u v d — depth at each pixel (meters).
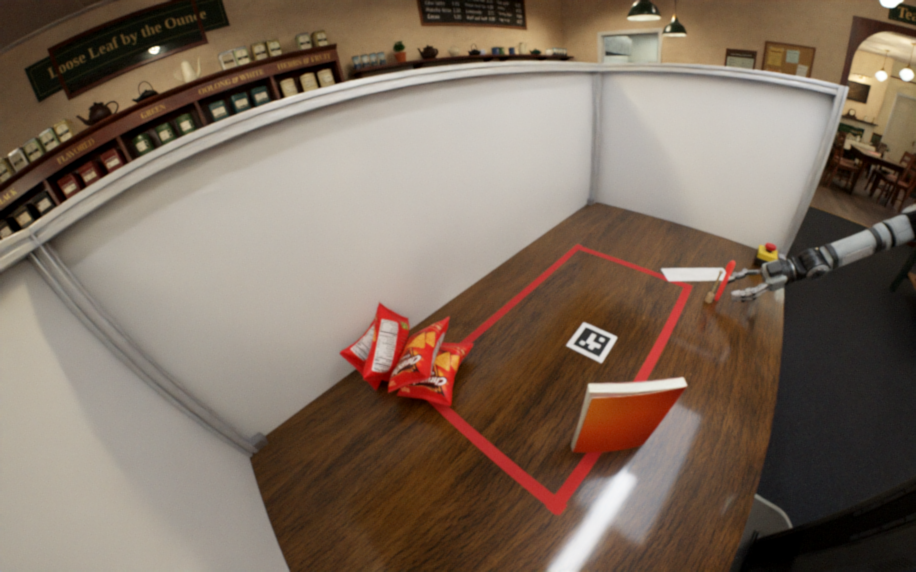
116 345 0.299
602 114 1.035
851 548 0.250
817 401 1.028
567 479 0.453
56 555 0.076
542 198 1.017
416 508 0.449
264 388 0.553
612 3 2.977
